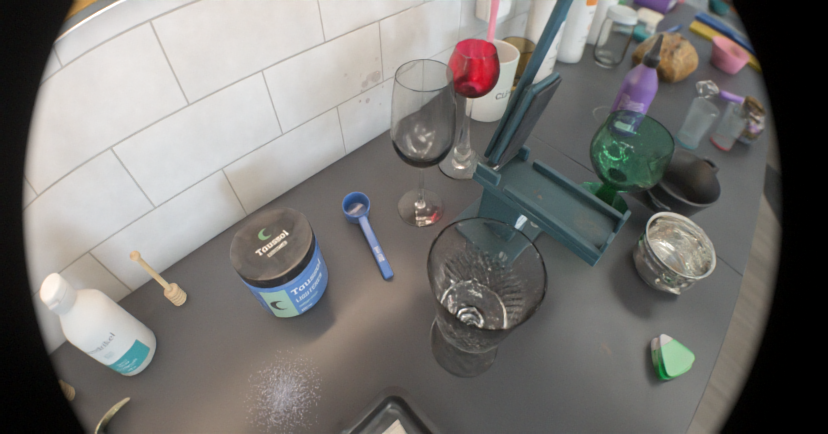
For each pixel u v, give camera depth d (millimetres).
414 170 587
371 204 541
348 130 586
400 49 568
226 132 433
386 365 387
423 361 389
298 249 378
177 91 362
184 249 479
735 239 474
